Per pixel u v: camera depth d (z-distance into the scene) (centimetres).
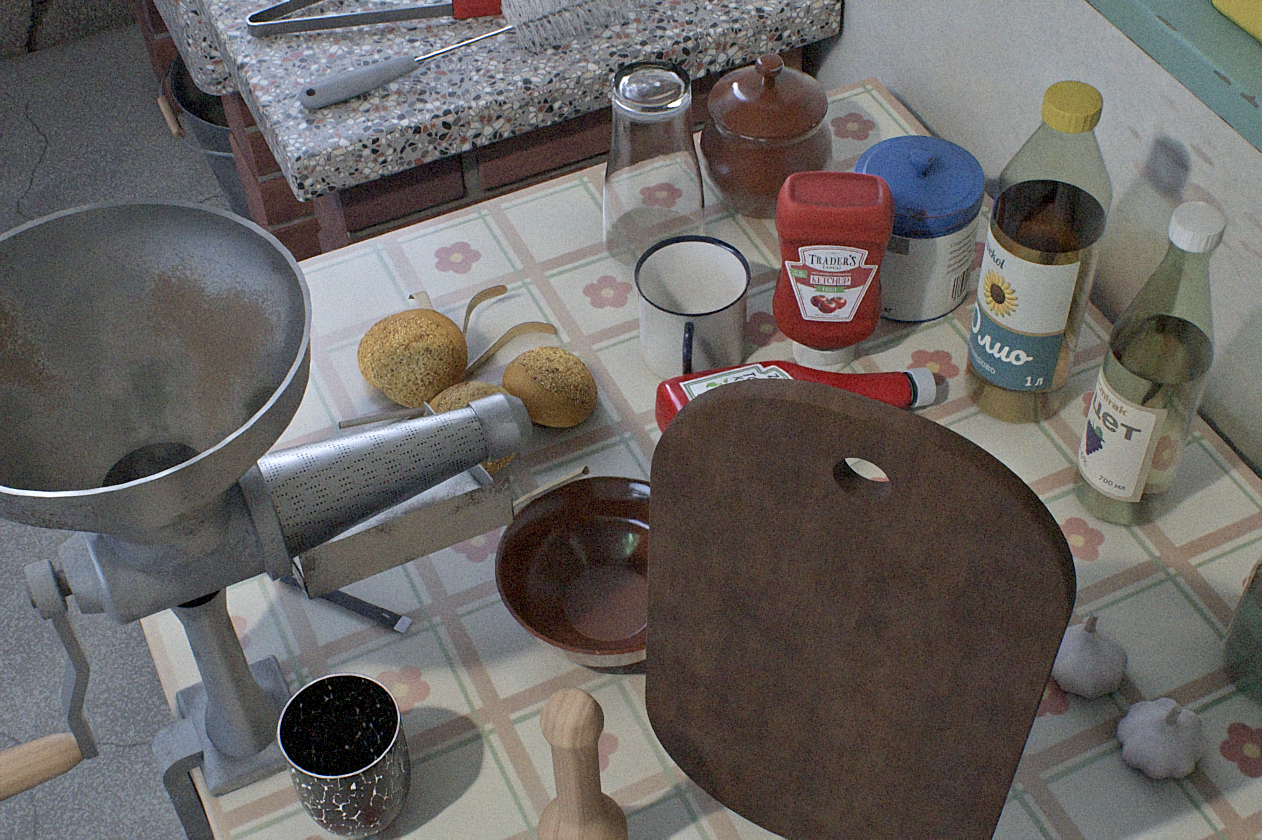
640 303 128.5
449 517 98.6
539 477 125.6
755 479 81.4
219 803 108.1
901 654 86.1
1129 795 106.9
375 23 160.3
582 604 116.8
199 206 90.9
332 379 132.8
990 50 143.1
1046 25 134.4
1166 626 115.3
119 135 279.0
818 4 161.9
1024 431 127.4
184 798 111.7
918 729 90.2
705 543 87.0
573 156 164.7
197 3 168.3
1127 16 86.3
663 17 160.5
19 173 273.1
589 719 90.4
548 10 161.7
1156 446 114.2
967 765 90.5
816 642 88.8
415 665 114.8
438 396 125.2
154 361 94.5
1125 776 107.8
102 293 93.4
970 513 76.3
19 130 280.5
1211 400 131.2
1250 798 106.5
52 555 220.9
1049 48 135.1
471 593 118.7
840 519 80.7
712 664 94.8
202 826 114.8
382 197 157.9
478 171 161.4
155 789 197.5
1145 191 129.8
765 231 143.0
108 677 208.0
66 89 287.7
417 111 151.9
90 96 286.2
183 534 91.1
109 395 94.2
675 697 99.1
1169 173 126.3
